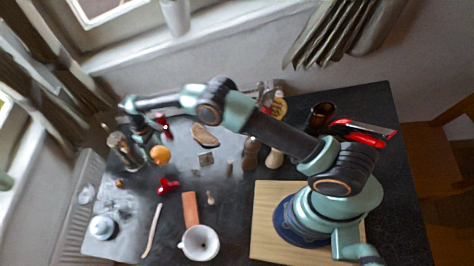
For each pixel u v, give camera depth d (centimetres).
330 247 50.5
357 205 30.8
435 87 77.2
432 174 70.6
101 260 131.0
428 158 72.6
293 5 58.4
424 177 71.1
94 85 97.5
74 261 108.3
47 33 75.7
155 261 69.8
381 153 54.7
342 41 63.1
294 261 52.4
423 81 75.8
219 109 29.3
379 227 49.4
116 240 79.6
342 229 38.0
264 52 75.3
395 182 51.3
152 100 40.5
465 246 61.6
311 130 64.5
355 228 37.3
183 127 86.8
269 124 29.2
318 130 63.6
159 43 78.6
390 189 51.2
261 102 57.9
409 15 58.8
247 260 58.5
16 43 82.9
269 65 79.7
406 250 46.1
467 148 102.1
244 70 83.4
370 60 71.9
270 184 61.8
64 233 100.7
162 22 81.8
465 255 60.9
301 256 52.2
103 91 101.9
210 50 77.9
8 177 82.6
